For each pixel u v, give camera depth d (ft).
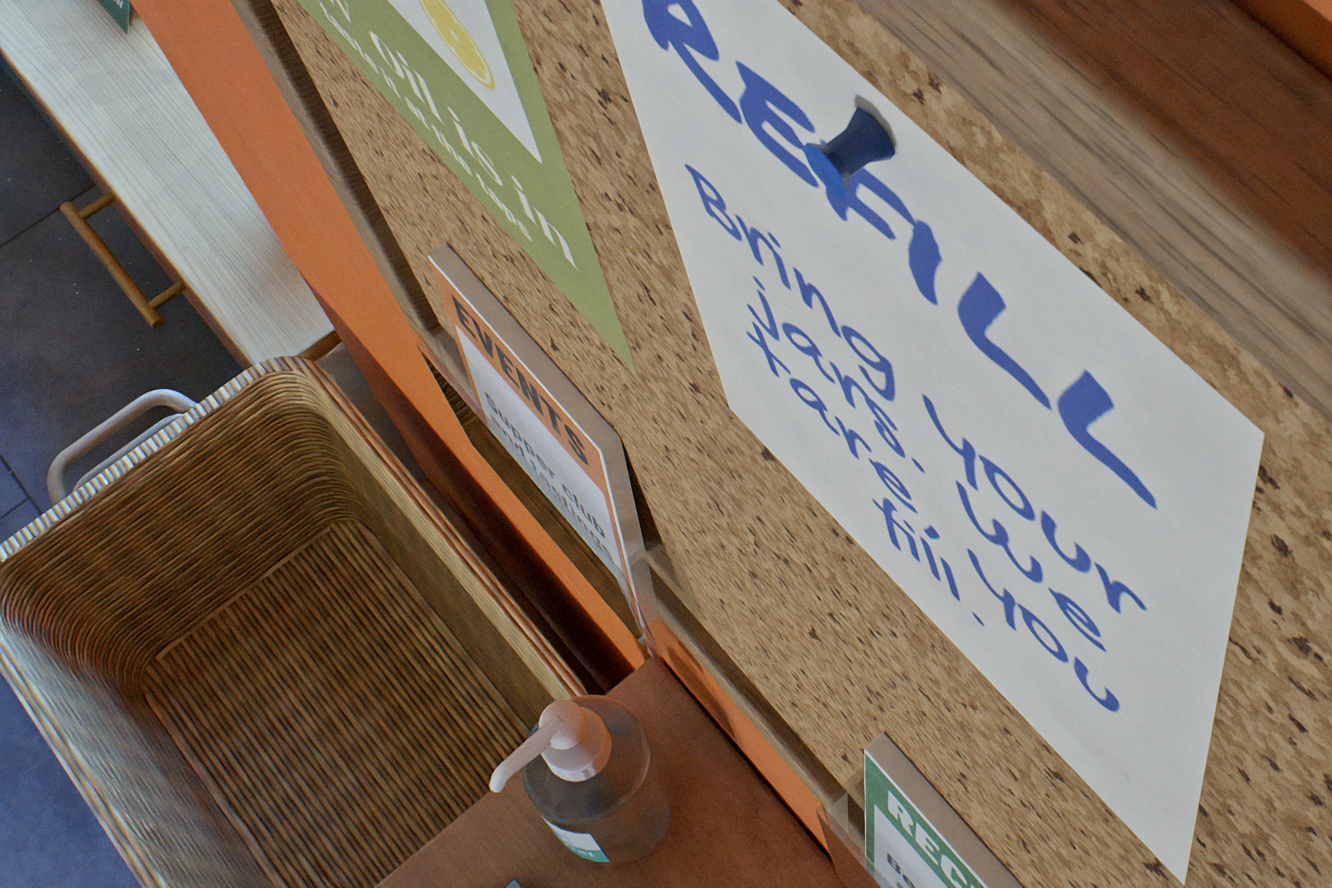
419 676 5.041
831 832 3.296
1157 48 0.664
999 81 0.706
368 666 5.060
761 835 3.550
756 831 3.554
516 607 4.460
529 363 2.185
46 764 6.384
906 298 1.031
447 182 2.004
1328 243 0.622
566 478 2.356
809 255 1.124
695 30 1.034
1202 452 0.838
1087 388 0.900
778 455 1.531
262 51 2.307
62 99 5.839
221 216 5.603
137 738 4.737
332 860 4.807
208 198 5.637
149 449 4.701
